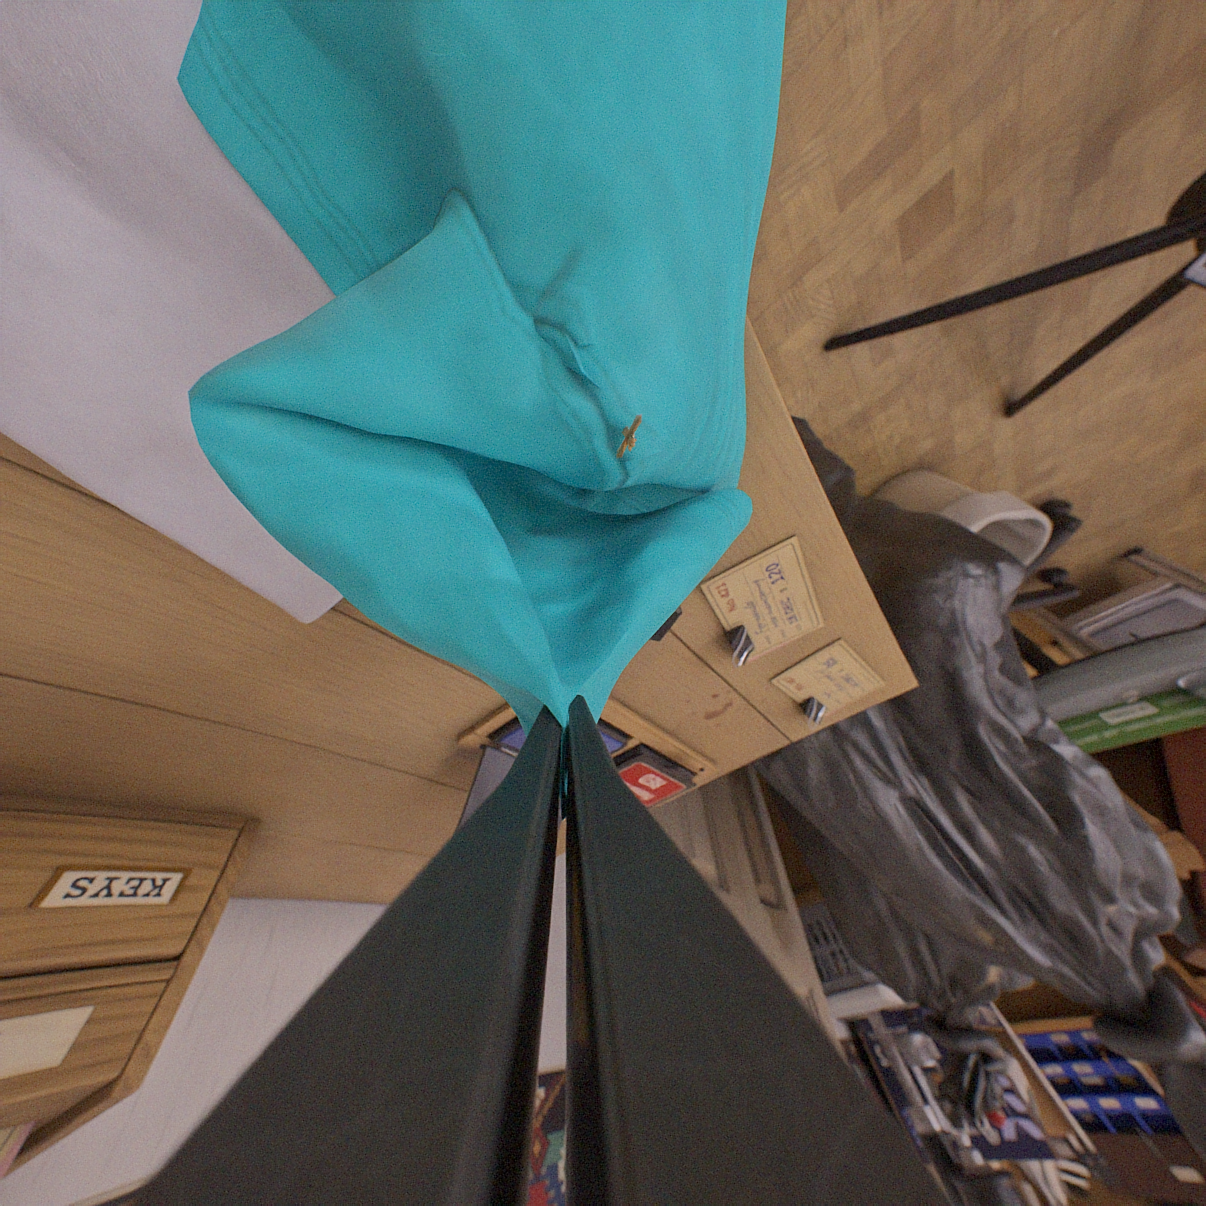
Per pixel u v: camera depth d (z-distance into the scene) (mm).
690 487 159
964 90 772
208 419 93
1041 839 529
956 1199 1130
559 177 89
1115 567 1645
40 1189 378
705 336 103
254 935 497
